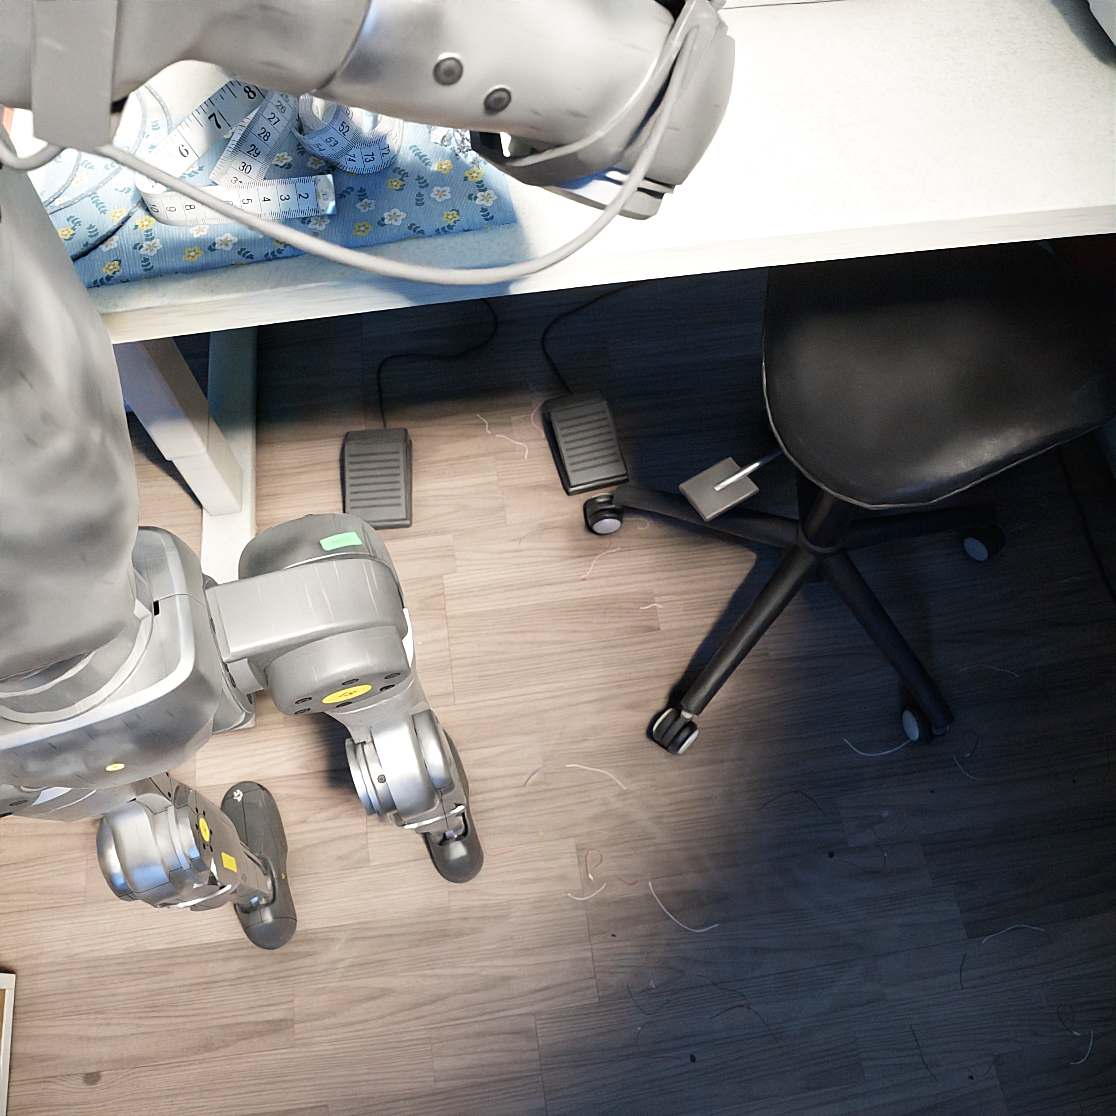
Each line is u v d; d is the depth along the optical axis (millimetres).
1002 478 1379
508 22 232
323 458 1404
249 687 516
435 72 233
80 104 192
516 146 310
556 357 1488
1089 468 1386
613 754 1195
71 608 331
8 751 432
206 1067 1032
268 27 207
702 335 1506
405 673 557
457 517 1356
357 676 522
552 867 1132
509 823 1157
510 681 1241
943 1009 1053
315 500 1371
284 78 225
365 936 1097
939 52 553
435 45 227
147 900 771
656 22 263
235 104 507
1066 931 1089
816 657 1253
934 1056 1030
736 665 1144
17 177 271
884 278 777
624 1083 1023
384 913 1109
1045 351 718
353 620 523
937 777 1177
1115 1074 1017
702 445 1409
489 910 1110
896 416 728
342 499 1371
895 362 745
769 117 525
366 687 555
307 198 485
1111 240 1402
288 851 1142
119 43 191
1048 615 1277
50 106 192
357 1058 1036
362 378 1472
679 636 1269
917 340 747
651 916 1105
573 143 277
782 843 1142
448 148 513
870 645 1260
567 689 1236
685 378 1467
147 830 760
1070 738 1197
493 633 1273
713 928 1098
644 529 1344
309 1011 1059
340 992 1068
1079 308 755
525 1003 1062
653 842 1145
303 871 1131
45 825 1157
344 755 1197
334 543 542
